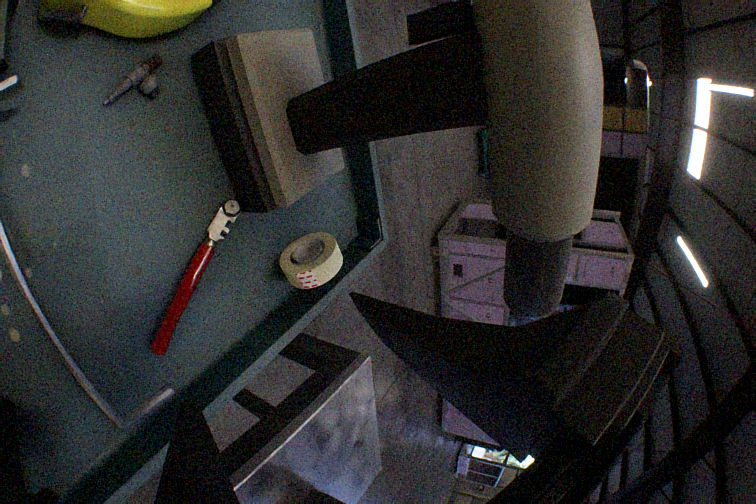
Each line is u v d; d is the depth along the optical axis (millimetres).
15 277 74
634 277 8627
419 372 96
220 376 208
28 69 73
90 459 116
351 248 372
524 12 88
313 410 311
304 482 296
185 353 200
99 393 113
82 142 120
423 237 2865
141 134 155
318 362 414
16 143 80
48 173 104
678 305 5539
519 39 95
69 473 96
